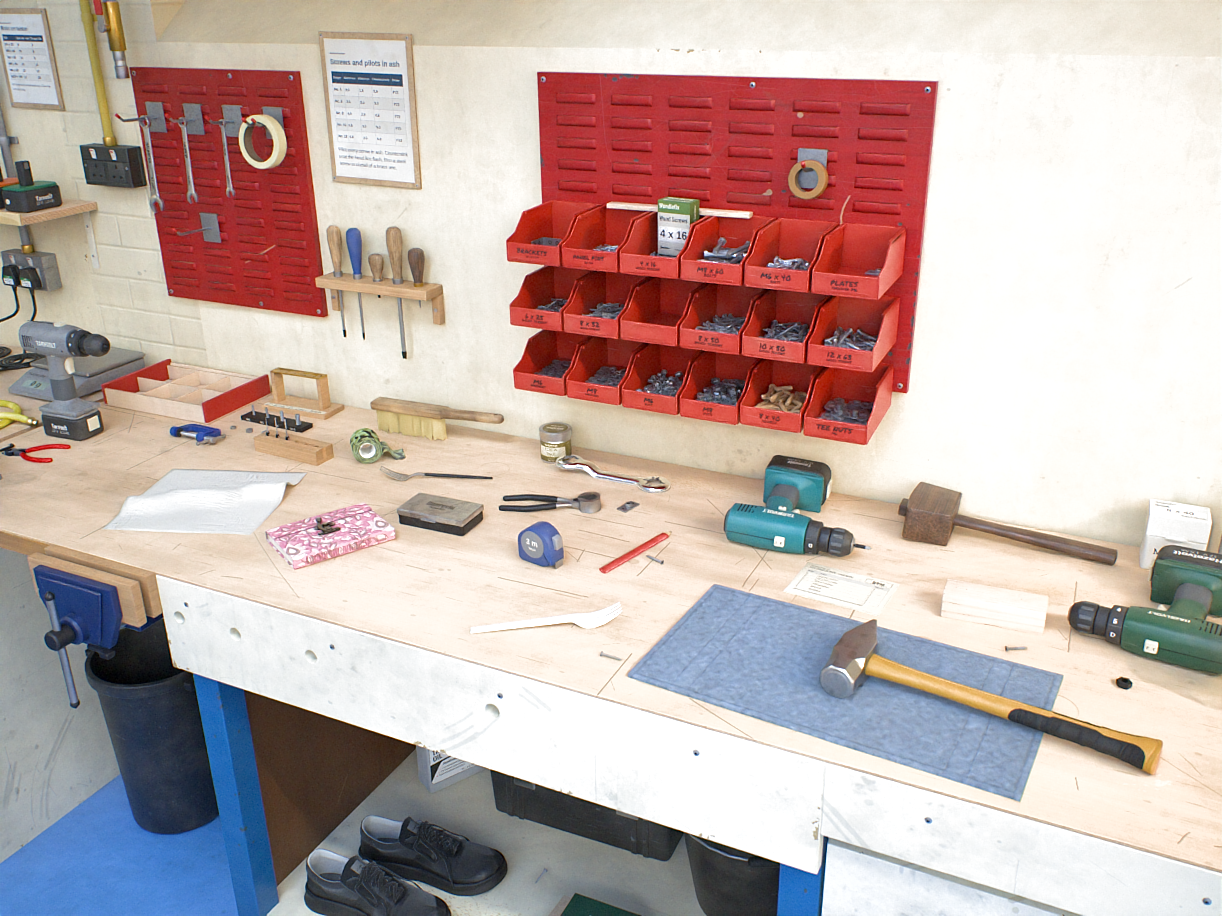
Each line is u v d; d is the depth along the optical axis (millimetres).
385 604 1684
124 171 2465
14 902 2342
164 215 2487
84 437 2300
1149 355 1710
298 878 2163
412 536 1888
